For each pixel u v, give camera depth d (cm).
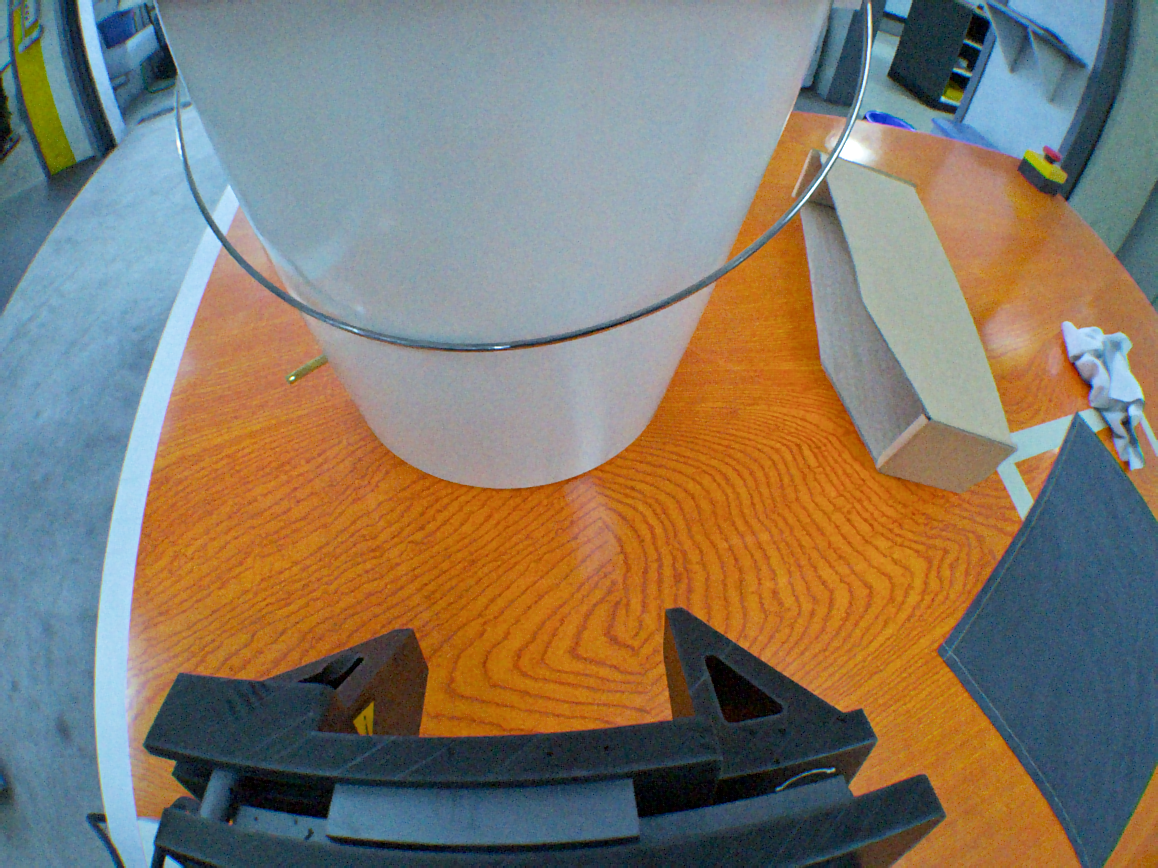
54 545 90.2
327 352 22.4
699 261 18.2
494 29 8.7
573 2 8.4
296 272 16.8
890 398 34.3
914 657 24.4
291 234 14.7
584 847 5.2
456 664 23.8
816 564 27.5
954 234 49.7
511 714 22.7
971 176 61.2
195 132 209.5
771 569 27.3
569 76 9.9
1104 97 96.0
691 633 10.9
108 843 14.4
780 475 30.7
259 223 15.6
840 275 41.8
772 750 7.9
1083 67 95.4
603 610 25.8
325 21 8.2
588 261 15.2
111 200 175.8
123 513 26.7
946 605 26.1
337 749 6.0
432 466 27.9
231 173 14.0
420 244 13.8
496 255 14.2
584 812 5.4
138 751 18.8
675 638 10.8
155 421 30.7
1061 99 114.5
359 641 24.1
